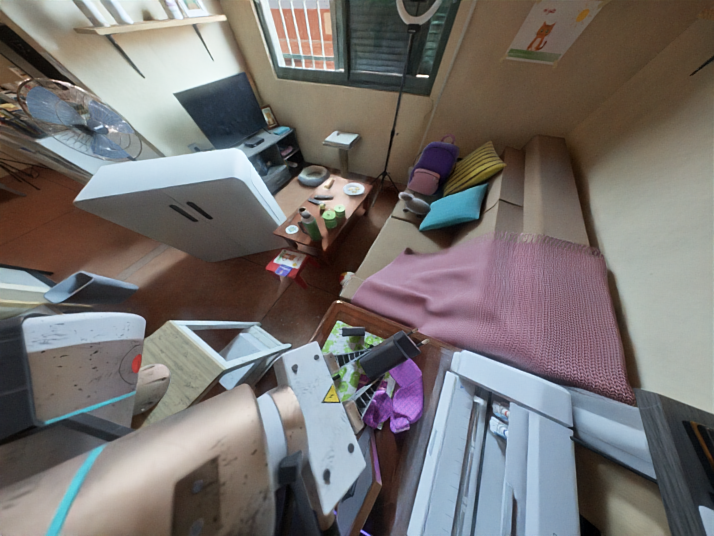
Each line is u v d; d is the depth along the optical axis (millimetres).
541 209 735
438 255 953
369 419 444
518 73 1023
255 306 1354
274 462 106
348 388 495
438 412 455
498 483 367
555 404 356
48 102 833
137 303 1379
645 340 453
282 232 1240
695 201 487
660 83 741
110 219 918
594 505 325
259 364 1023
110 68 993
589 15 801
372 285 797
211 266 1556
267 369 1026
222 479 83
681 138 584
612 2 759
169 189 850
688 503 139
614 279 571
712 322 379
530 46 929
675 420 163
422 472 403
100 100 1028
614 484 316
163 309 1350
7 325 118
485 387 416
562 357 438
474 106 1221
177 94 1159
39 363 116
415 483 400
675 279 454
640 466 301
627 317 503
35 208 2006
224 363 601
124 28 882
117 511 68
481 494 360
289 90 1597
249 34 1343
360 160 1979
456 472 376
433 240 1149
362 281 821
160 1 984
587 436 371
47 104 818
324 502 109
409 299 757
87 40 903
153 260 1598
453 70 1109
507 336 489
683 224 487
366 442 395
